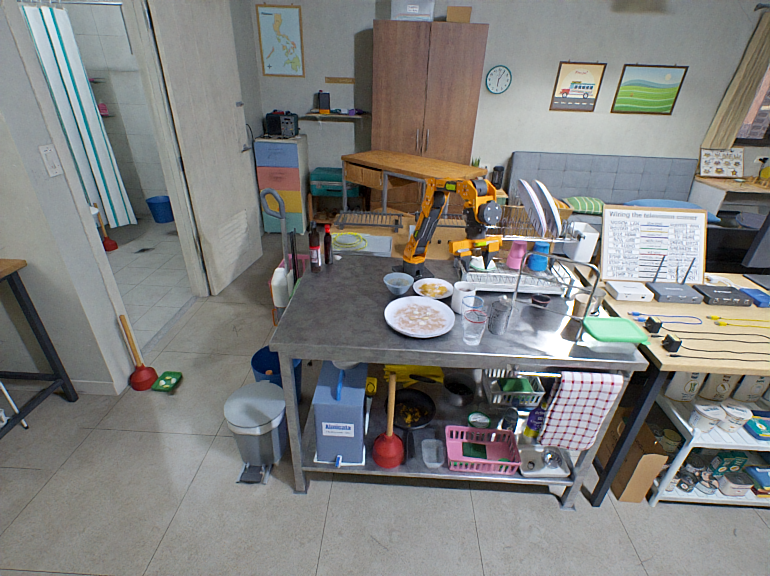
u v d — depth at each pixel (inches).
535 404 73.25
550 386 82.16
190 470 66.30
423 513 61.17
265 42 144.34
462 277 59.41
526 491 65.06
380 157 119.22
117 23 143.56
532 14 137.13
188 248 108.62
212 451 69.74
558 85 147.32
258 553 55.26
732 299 59.05
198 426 74.50
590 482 66.94
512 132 156.40
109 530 57.31
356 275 64.46
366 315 53.86
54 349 73.26
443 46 124.01
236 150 118.48
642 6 134.75
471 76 127.81
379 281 62.87
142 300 113.77
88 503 60.72
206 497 62.23
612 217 64.18
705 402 57.67
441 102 131.97
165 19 84.96
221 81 107.15
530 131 155.94
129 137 163.47
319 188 151.51
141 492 62.58
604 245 64.12
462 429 64.58
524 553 56.52
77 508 59.98
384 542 57.17
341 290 59.83
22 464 66.19
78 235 68.54
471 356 47.42
